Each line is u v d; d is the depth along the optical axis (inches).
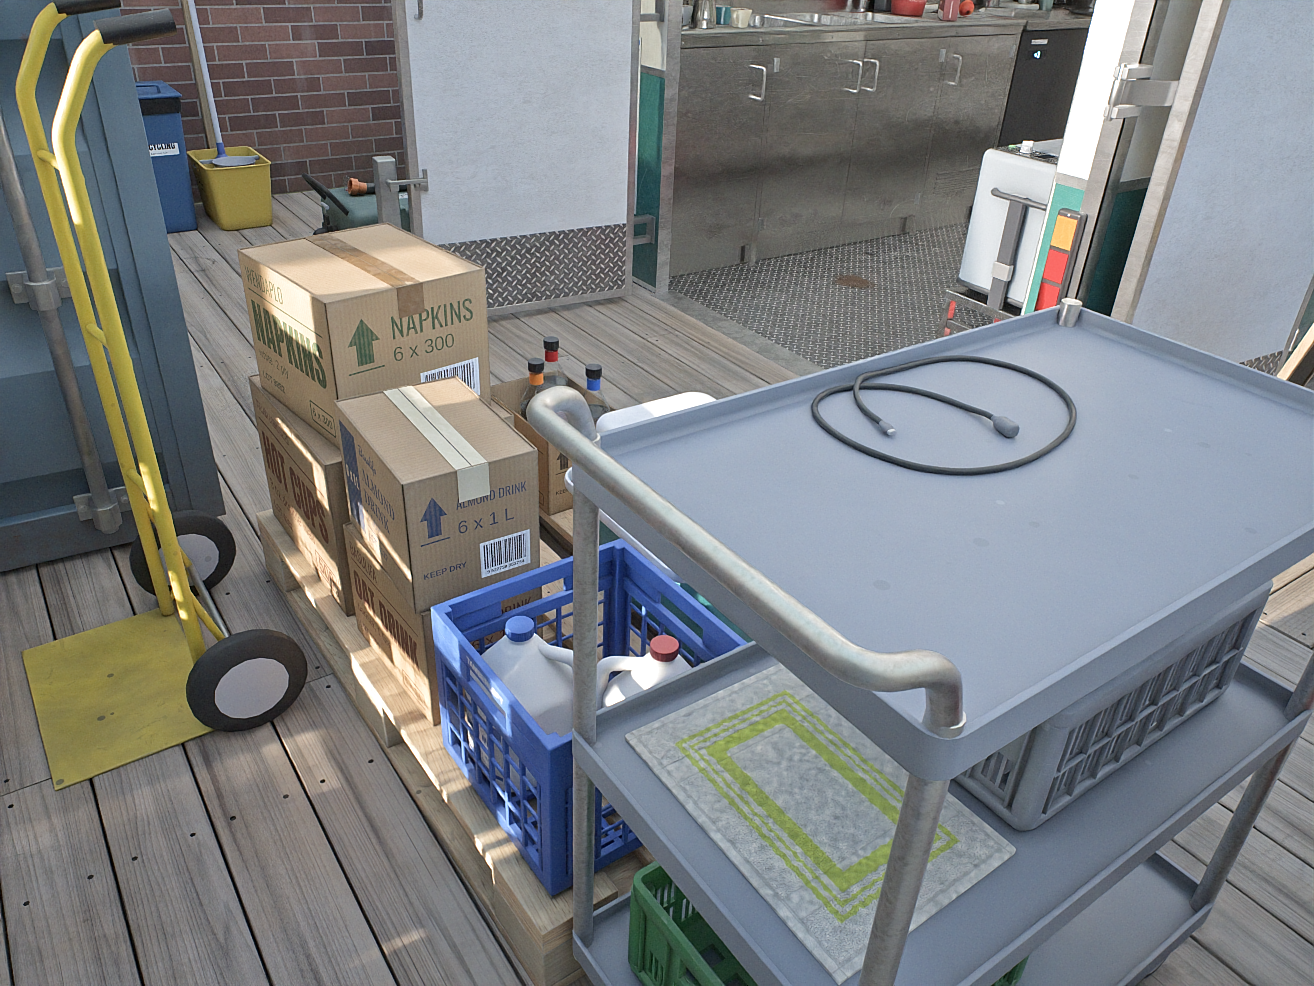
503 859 53.87
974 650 27.56
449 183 124.21
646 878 45.41
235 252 157.55
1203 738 44.38
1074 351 47.07
